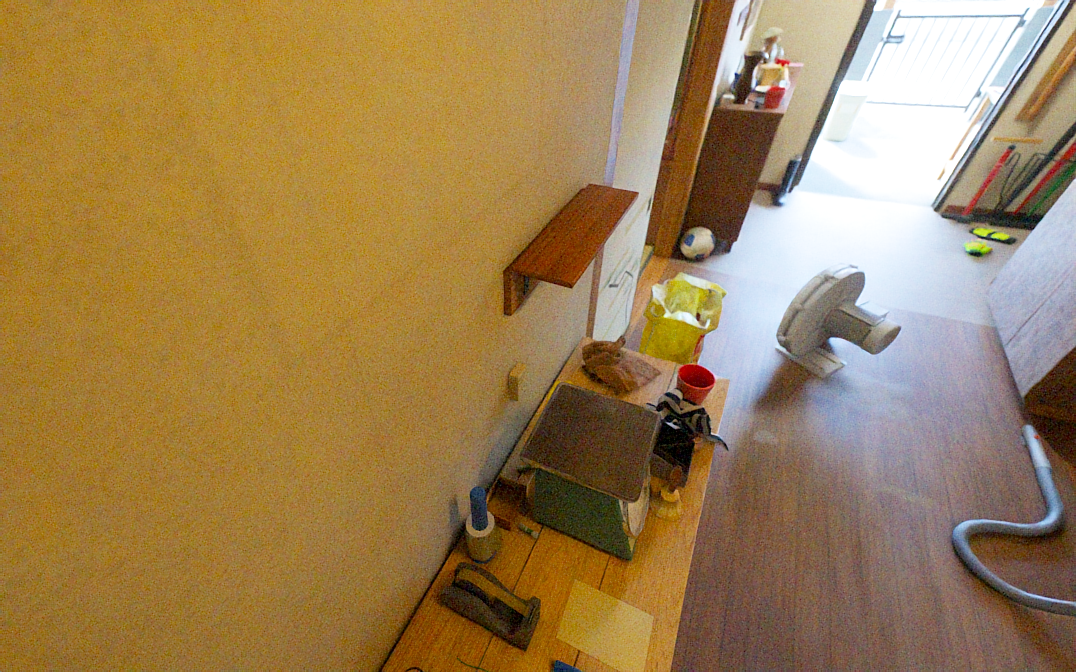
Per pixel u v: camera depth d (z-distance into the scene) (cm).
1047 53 349.9
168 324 43.7
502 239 97.1
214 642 60.0
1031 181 377.7
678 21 190.5
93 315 38.9
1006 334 284.6
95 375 40.2
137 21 36.8
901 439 242.8
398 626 105.5
